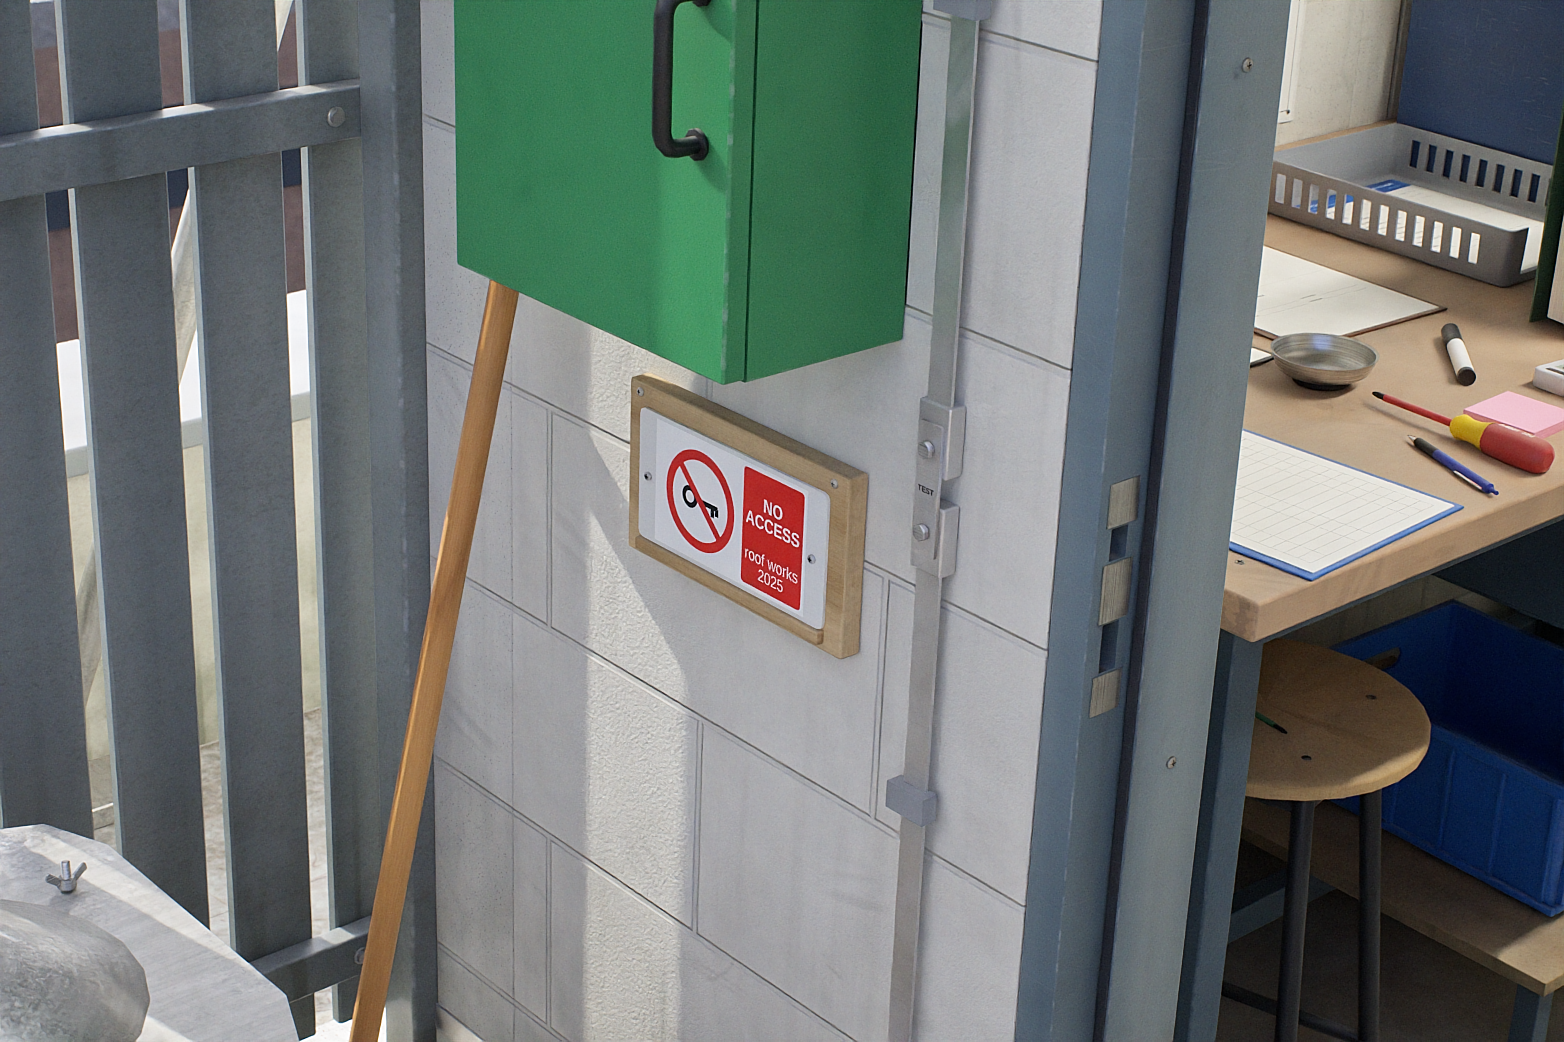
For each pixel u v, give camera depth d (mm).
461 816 2750
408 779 2418
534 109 2041
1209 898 2289
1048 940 2098
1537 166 3082
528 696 2595
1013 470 1999
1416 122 3203
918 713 2130
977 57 1923
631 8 1920
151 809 2663
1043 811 2066
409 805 2425
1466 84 3136
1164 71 1827
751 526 2216
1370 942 2746
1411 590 3658
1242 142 1887
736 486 2219
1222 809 2256
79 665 2552
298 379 3622
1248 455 2391
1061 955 2096
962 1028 2207
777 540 2194
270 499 2635
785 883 2346
